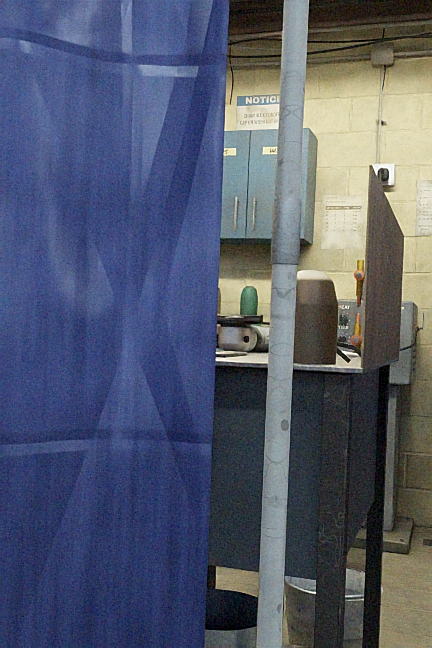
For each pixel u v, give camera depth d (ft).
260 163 12.587
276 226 2.681
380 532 6.017
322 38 13.150
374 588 6.136
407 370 11.228
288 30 2.681
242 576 9.549
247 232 12.632
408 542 10.918
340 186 13.012
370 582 6.146
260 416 4.065
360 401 4.811
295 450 4.006
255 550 4.061
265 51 13.445
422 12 12.646
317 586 3.796
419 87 12.656
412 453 12.597
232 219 12.713
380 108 12.740
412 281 12.632
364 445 5.143
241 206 12.671
